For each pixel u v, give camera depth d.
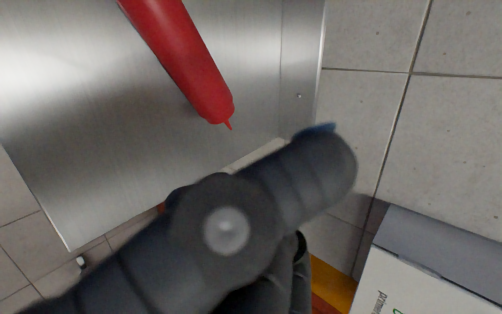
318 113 0.434
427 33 0.290
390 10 0.306
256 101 0.411
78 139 0.222
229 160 0.402
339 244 0.522
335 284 0.582
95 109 0.225
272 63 0.413
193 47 0.227
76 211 0.239
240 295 0.058
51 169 0.212
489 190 0.307
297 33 0.387
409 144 0.350
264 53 0.389
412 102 0.327
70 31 0.194
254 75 0.386
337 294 0.591
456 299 0.271
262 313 0.055
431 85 0.306
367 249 0.475
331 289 0.599
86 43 0.205
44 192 0.213
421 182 0.359
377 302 0.354
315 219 0.543
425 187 0.358
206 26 0.290
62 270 1.105
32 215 0.951
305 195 0.053
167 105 0.282
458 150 0.313
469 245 0.318
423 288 0.294
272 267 0.064
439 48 0.287
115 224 0.276
